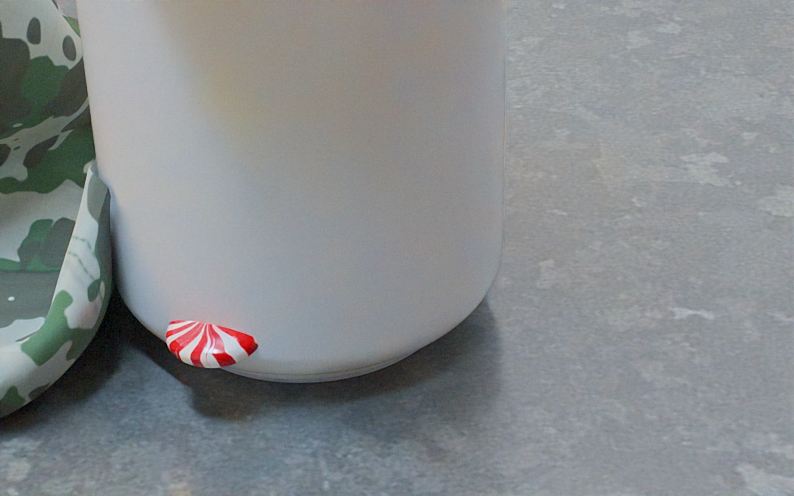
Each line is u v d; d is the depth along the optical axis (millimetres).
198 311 523
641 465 505
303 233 501
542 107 651
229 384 544
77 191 614
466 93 501
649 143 629
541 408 526
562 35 690
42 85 570
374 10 473
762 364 535
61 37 569
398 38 479
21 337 561
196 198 503
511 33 693
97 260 527
